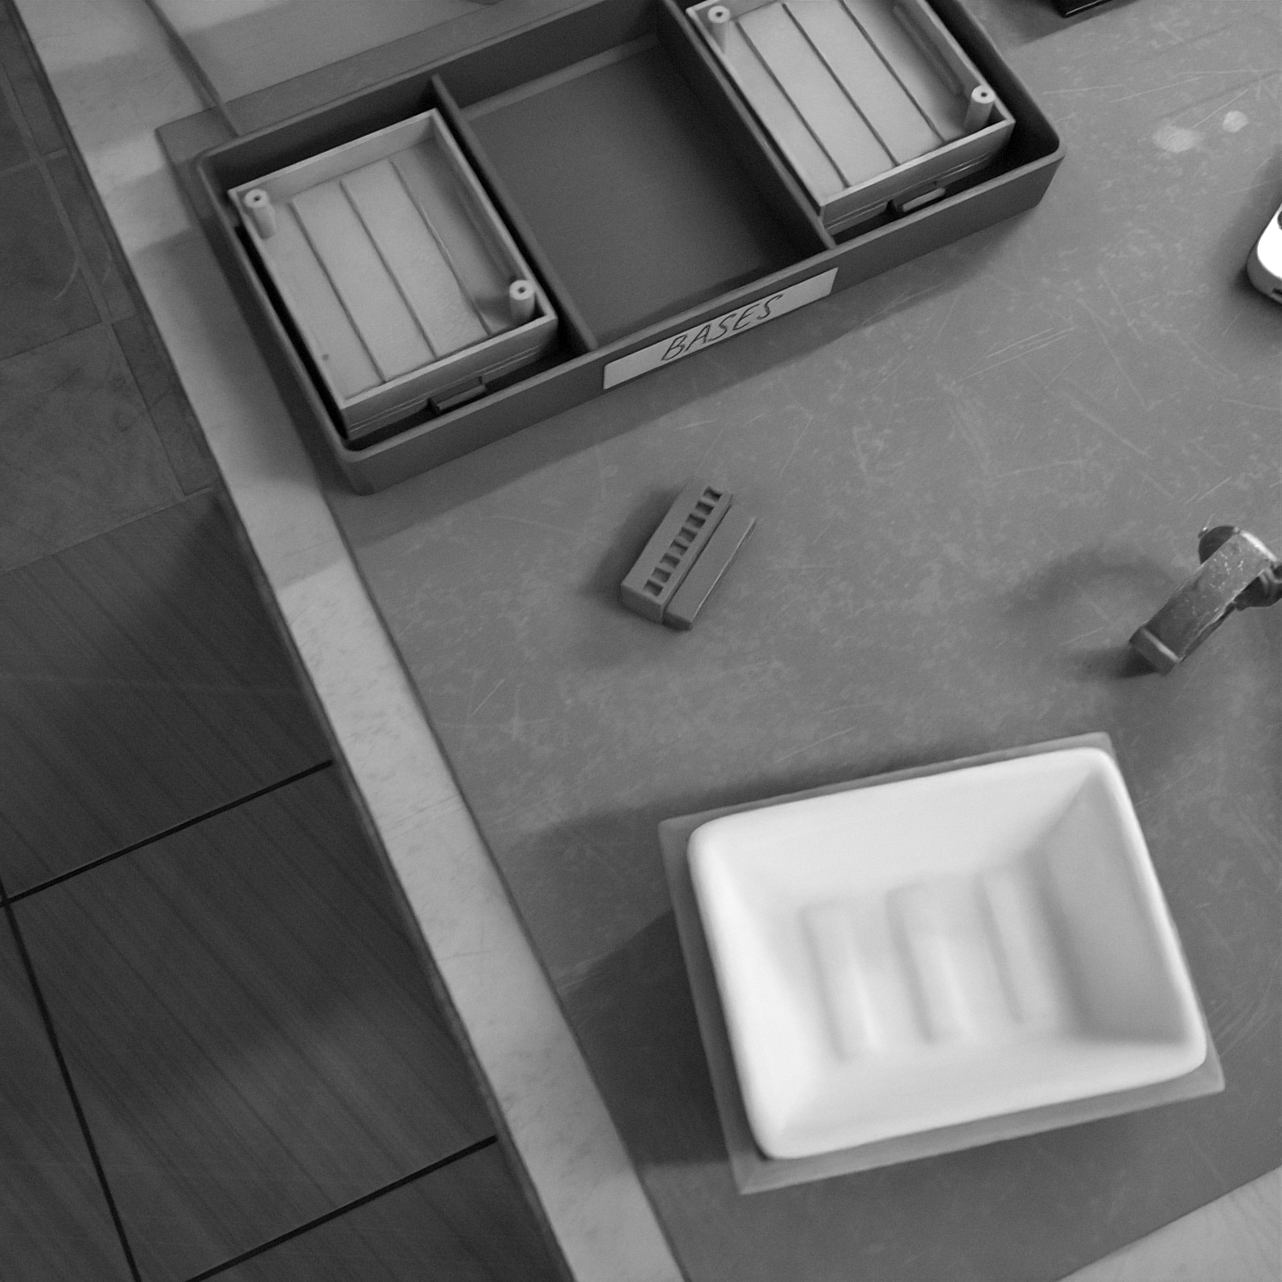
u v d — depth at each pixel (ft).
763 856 1.485
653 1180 1.512
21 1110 4.426
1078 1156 1.517
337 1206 4.332
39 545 5.034
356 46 1.992
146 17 2.010
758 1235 1.494
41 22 2.009
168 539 5.035
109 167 1.931
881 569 1.731
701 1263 1.486
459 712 1.677
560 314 1.780
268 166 1.861
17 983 4.549
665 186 1.892
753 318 1.796
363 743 1.673
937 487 1.765
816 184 1.857
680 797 1.643
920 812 1.486
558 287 1.759
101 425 5.183
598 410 1.802
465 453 1.769
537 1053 1.560
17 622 4.938
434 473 1.775
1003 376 1.814
